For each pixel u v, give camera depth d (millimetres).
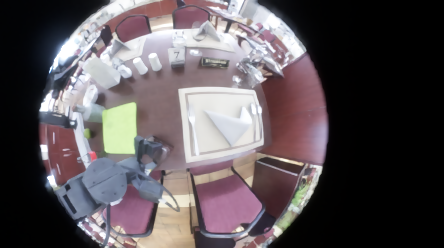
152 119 325
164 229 920
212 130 321
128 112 325
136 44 343
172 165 313
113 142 314
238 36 363
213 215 260
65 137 357
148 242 812
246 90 334
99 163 70
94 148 312
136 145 164
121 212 249
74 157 458
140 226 200
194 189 494
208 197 390
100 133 319
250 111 328
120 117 323
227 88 332
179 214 971
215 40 363
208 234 164
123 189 76
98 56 731
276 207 301
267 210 418
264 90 729
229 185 436
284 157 475
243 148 314
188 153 314
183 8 257
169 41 361
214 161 315
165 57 348
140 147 173
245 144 316
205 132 319
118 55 353
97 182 54
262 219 285
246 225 341
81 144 272
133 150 314
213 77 340
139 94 333
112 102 330
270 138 322
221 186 451
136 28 383
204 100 328
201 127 320
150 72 341
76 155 503
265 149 821
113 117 323
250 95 334
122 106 326
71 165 366
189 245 831
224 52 357
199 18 366
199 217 274
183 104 326
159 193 124
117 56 352
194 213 974
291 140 404
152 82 337
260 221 276
